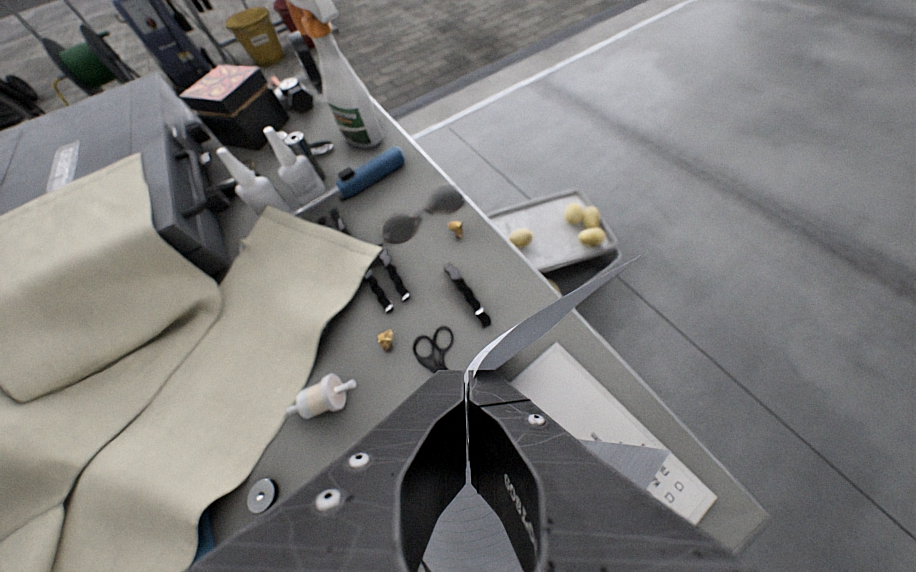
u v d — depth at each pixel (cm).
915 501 71.6
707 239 113.5
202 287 38.5
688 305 102.0
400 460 6.4
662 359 94.5
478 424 8.4
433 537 17.8
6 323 32.0
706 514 23.9
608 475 5.8
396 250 41.5
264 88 56.7
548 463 6.2
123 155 44.6
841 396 83.8
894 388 83.1
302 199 46.9
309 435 30.8
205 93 52.1
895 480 73.9
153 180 40.3
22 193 43.0
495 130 163.1
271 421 31.8
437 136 167.1
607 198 129.6
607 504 5.2
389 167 48.5
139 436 31.0
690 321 99.3
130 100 53.9
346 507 5.3
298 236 43.6
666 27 193.5
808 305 97.0
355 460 6.3
